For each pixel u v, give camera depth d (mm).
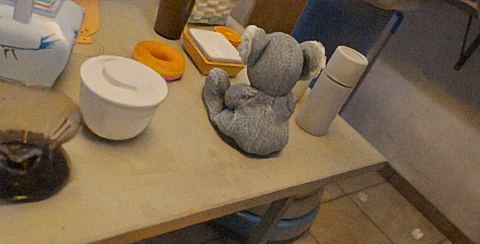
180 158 635
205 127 725
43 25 572
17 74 608
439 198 2145
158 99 569
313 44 688
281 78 666
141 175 575
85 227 477
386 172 2339
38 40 567
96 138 598
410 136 2231
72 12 633
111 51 803
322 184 760
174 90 780
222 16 1068
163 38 933
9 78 615
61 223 469
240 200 613
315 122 831
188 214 552
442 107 2097
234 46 1008
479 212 2011
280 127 707
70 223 473
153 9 1038
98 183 535
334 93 794
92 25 848
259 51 657
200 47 869
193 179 609
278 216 1009
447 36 2051
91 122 567
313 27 1505
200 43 868
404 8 1314
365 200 2070
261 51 662
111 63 575
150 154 616
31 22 567
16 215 455
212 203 586
